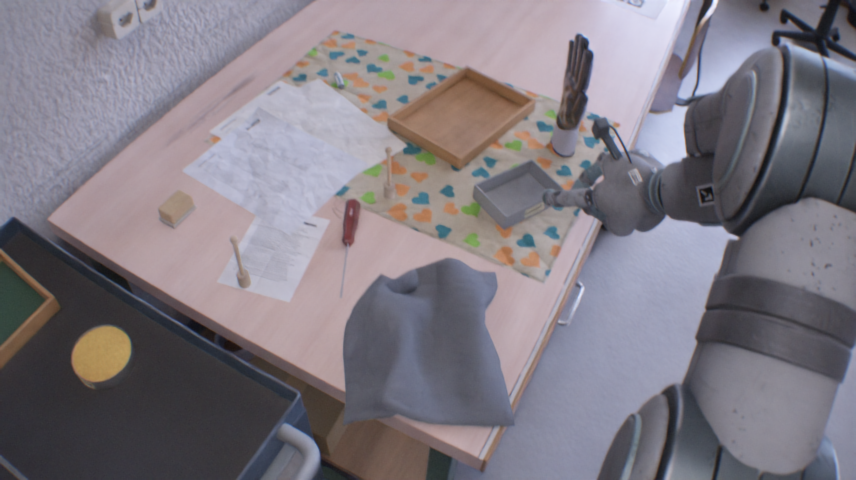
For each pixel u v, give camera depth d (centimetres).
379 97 130.9
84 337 81.1
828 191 24.9
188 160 116.8
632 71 142.4
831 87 24.8
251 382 80.7
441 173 116.2
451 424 83.0
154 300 155.4
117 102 119.4
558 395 170.9
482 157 119.5
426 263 102.3
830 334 24.1
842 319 24.1
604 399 170.2
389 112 127.6
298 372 90.2
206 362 82.2
